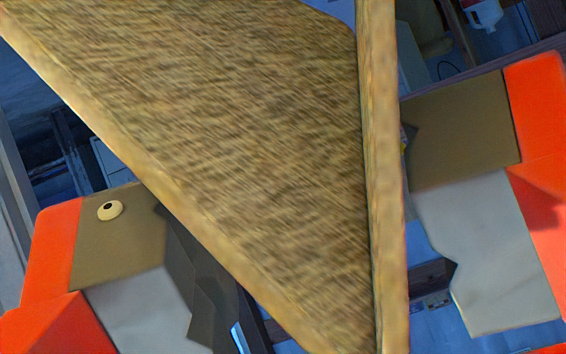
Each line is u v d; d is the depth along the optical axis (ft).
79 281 0.471
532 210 0.421
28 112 24.931
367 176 0.491
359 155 0.571
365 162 0.528
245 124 0.535
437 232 0.439
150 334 0.476
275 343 27.707
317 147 0.554
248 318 27.397
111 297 0.468
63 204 0.509
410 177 0.438
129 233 0.479
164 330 0.474
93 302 0.470
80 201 0.505
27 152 29.333
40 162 29.243
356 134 0.592
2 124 7.974
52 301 0.468
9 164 7.769
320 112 0.593
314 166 0.534
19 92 22.595
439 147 0.442
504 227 0.435
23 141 28.328
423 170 0.438
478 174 0.425
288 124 0.559
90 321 0.470
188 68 0.557
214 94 0.546
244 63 0.598
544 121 0.429
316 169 0.532
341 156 0.559
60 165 26.944
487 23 25.182
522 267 0.443
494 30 25.224
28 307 0.471
